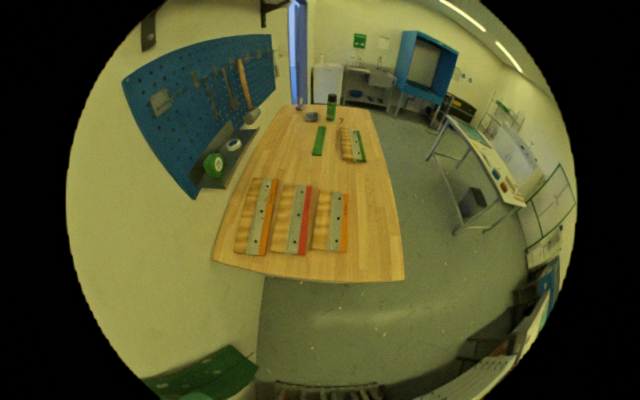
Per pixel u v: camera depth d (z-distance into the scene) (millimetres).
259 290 1046
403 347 825
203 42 212
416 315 987
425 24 1200
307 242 566
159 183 269
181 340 227
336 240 544
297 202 632
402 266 516
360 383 647
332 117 1002
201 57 247
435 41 1170
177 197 347
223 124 501
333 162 796
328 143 884
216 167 408
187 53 185
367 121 1068
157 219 266
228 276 642
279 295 1110
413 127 2670
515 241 1256
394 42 1870
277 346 858
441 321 907
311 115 1078
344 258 537
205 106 370
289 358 802
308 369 749
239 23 310
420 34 1174
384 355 803
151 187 241
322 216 596
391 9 1156
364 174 759
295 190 664
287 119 1043
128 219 164
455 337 757
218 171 422
